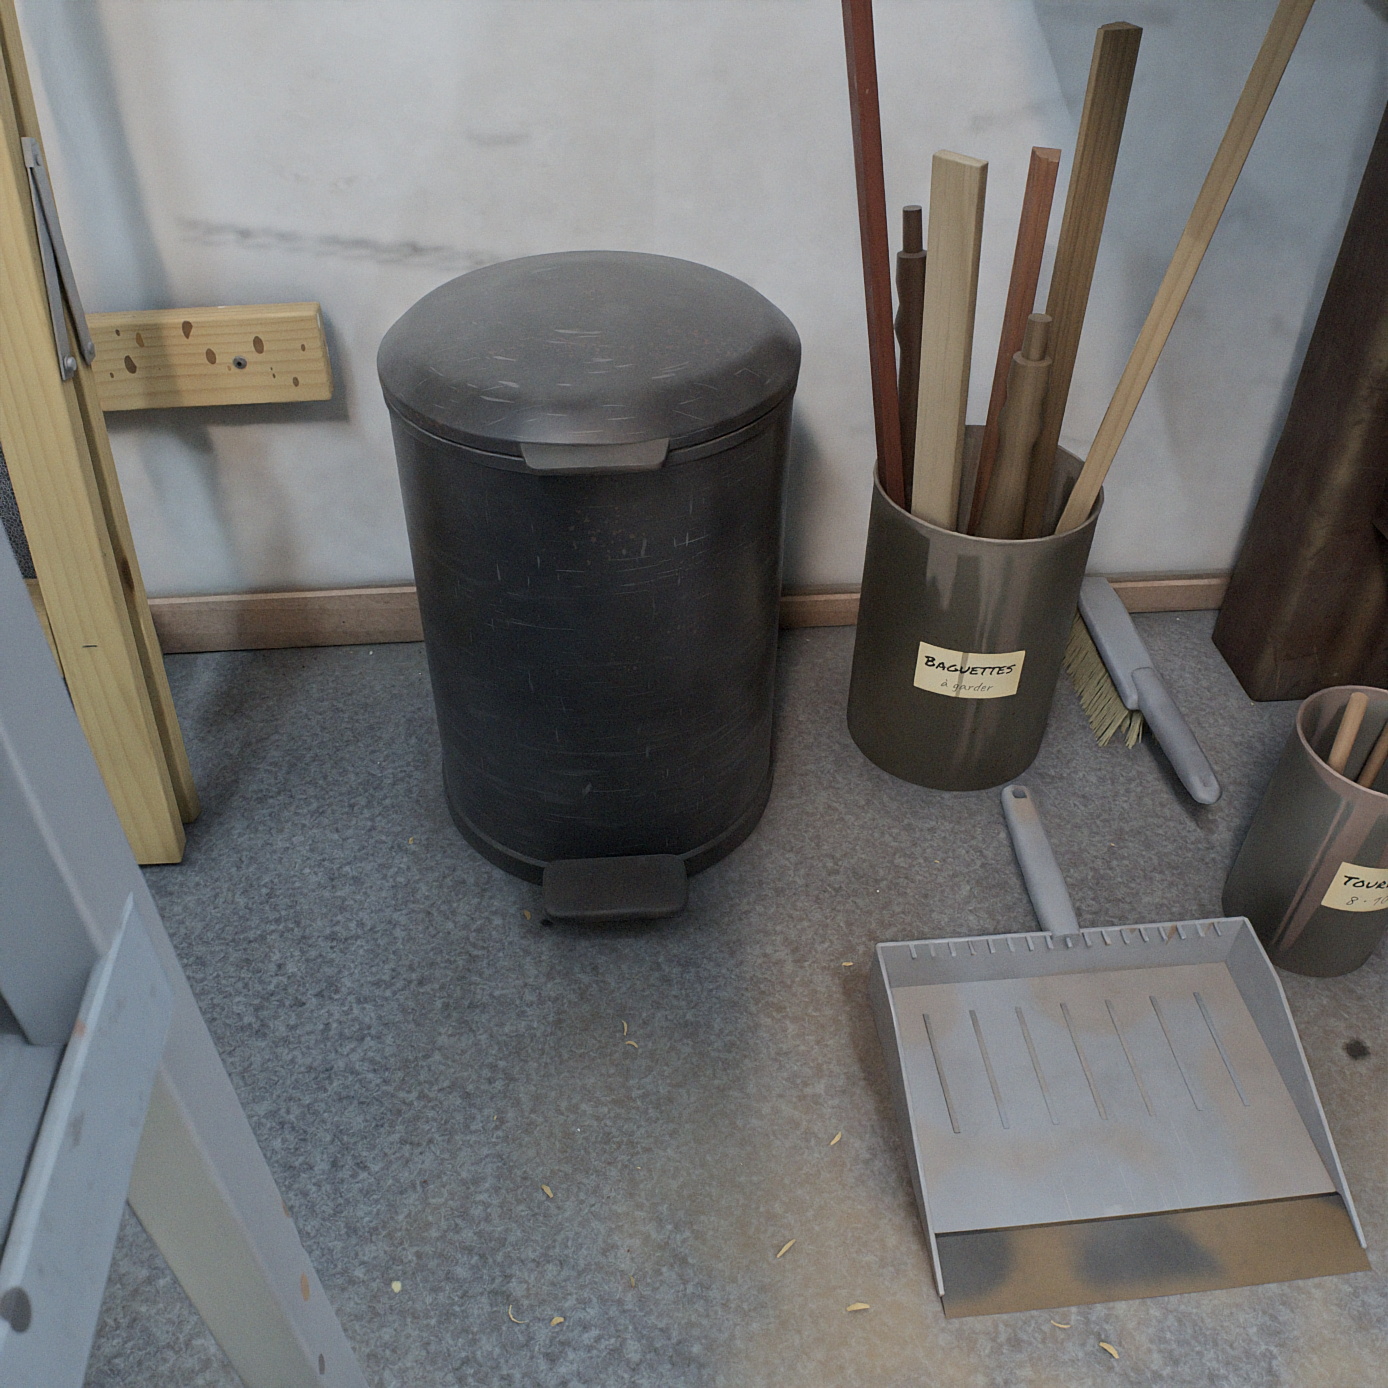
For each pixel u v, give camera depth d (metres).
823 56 0.815
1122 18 0.812
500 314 0.697
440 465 0.684
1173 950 0.810
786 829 0.921
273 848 0.902
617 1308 0.650
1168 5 0.809
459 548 0.714
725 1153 0.721
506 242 0.879
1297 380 1.002
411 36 0.786
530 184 0.854
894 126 0.849
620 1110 0.742
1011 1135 0.726
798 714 1.020
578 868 0.832
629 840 0.839
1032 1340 0.637
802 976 0.819
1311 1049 0.774
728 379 0.671
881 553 0.871
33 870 0.220
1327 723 0.803
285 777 0.959
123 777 0.838
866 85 0.683
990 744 0.921
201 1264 0.320
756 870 0.890
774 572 0.791
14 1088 0.245
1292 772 0.761
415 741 0.992
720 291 0.738
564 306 0.699
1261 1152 0.715
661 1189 0.703
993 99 0.842
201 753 0.978
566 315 0.691
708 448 0.668
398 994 0.805
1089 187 0.736
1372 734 0.802
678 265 0.770
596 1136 0.729
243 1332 0.349
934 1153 0.717
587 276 0.733
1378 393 0.850
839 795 0.949
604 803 0.814
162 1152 0.283
